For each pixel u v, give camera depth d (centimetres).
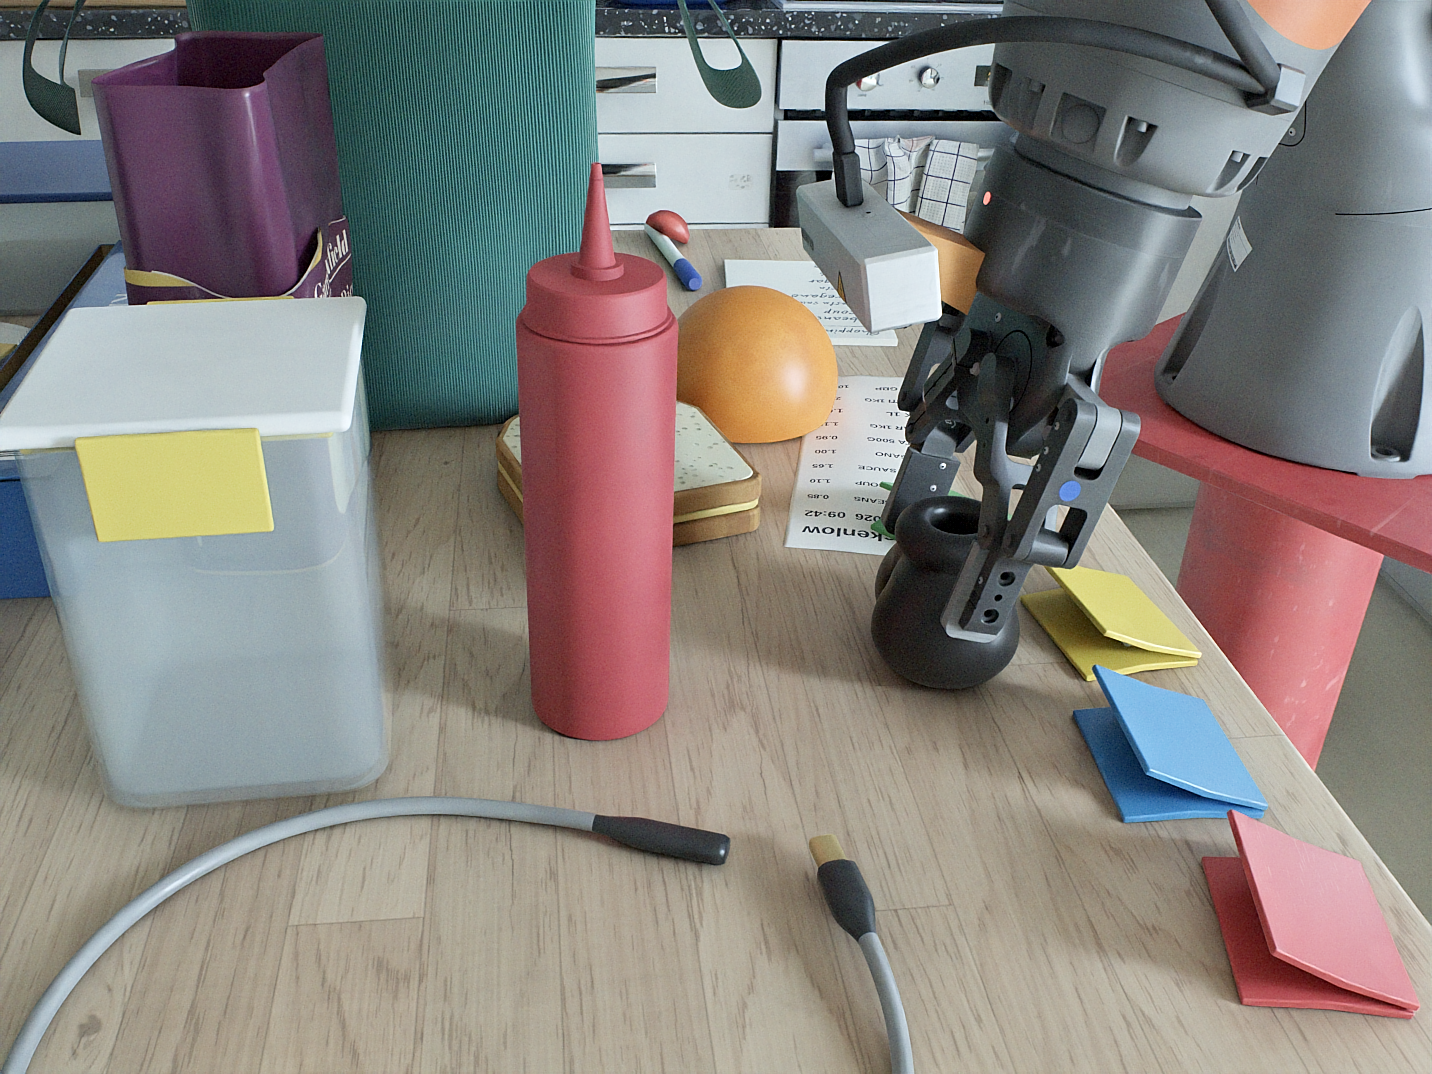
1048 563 45.7
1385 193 81.9
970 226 46.8
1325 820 47.0
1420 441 86.5
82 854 43.8
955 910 42.9
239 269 51.7
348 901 42.4
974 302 51.4
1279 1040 38.7
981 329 50.5
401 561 60.3
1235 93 40.2
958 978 40.5
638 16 194.9
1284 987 39.9
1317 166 83.7
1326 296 85.6
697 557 61.4
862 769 48.8
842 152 45.2
